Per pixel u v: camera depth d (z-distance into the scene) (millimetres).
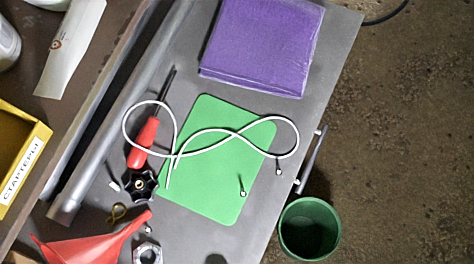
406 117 1790
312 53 930
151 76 898
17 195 527
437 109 1797
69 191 824
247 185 858
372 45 1875
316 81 916
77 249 738
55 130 547
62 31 547
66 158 853
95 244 762
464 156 1745
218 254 828
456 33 1885
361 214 1691
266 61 914
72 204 820
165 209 851
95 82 563
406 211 1692
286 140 884
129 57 936
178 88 916
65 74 539
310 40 926
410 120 1787
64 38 544
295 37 926
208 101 905
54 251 716
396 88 1823
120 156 880
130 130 894
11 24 586
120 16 587
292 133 888
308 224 1678
